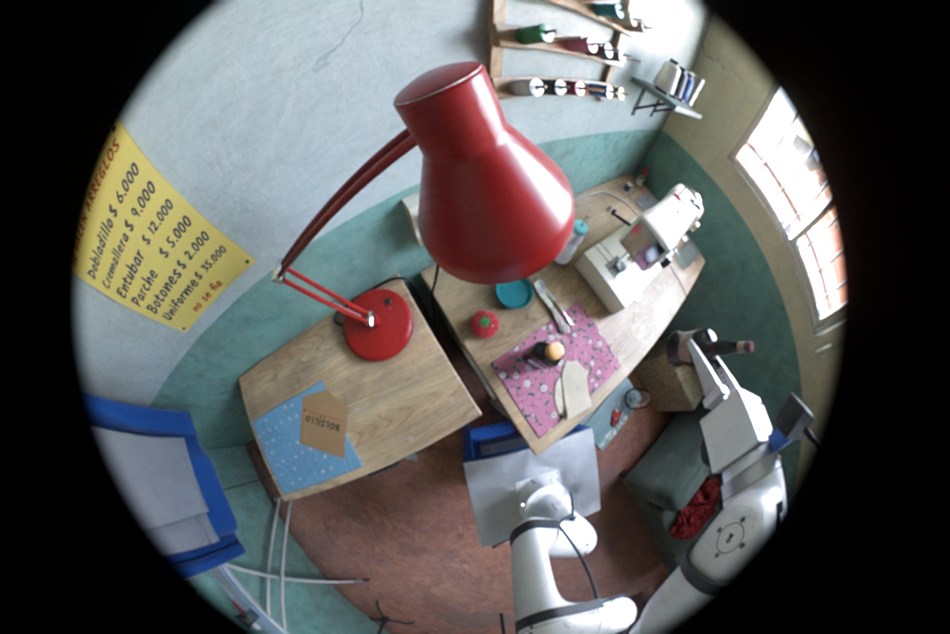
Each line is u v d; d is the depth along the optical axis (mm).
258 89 95
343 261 402
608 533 780
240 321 327
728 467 72
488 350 521
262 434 393
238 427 707
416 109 79
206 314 248
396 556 800
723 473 76
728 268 532
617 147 540
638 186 738
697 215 351
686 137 446
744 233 392
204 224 156
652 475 675
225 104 80
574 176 586
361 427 417
